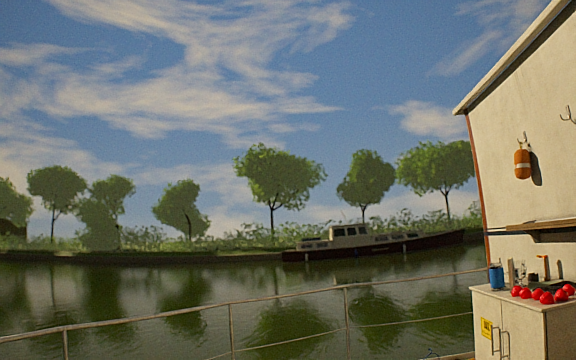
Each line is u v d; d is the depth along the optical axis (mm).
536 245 1879
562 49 1494
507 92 2129
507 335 1450
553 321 1152
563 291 1206
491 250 2518
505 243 2287
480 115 2590
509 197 2218
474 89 2488
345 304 2644
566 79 1499
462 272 2568
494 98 2325
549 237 1740
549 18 1493
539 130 1801
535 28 1601
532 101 1843
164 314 1866
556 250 1668
